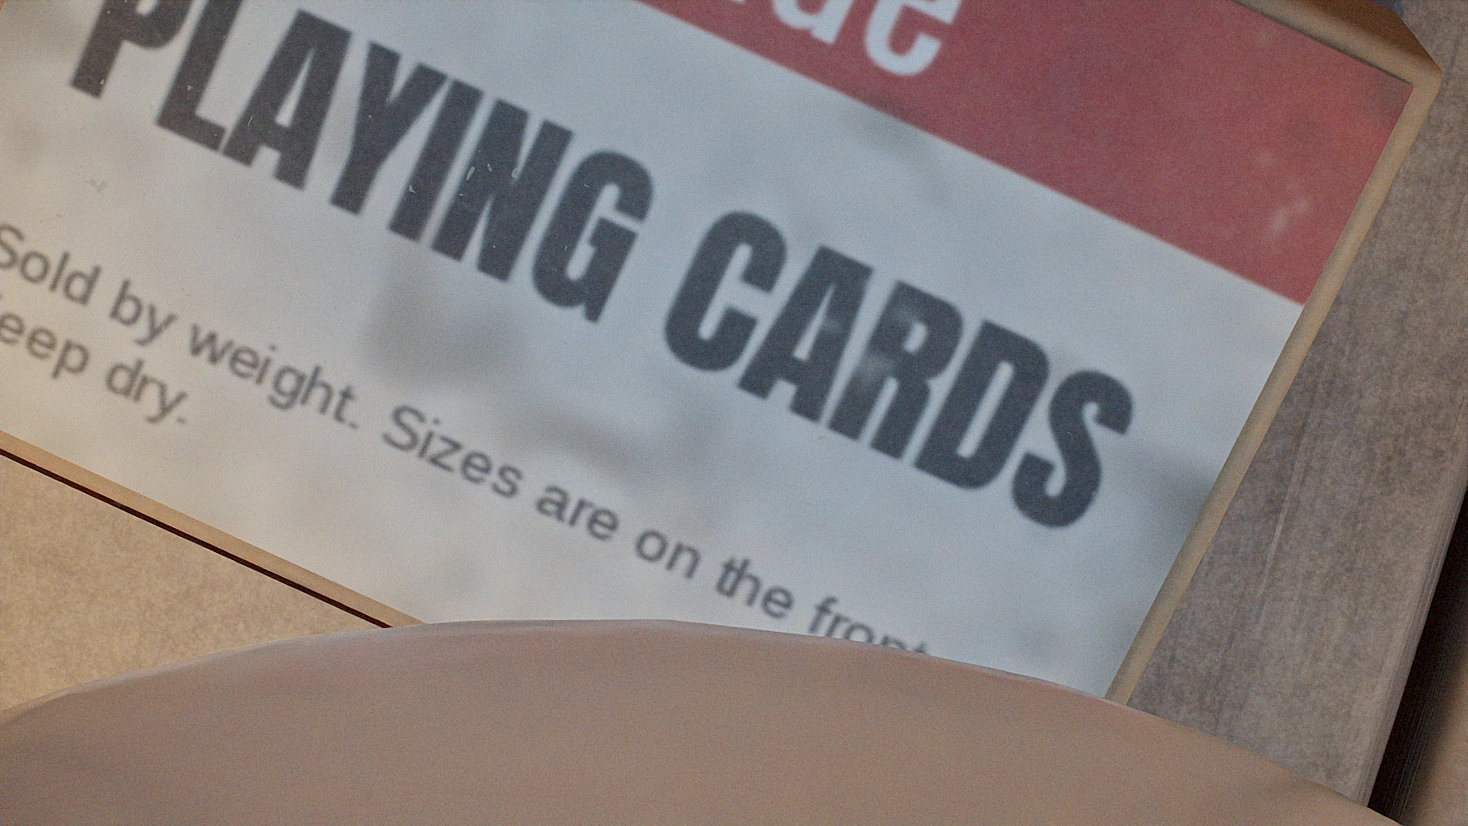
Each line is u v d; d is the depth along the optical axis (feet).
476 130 0.781
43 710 0.337
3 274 0.795
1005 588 0.800
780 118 0.776
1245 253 0.777
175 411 0.801
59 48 0.782
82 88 0.784
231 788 0.303
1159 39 0.766
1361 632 0.875
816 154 0.777
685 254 0.785
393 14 0.775
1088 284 0.781
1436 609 0.921
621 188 0.782
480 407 0.796
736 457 0.796
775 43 0.772
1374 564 0.871
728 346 0.789
